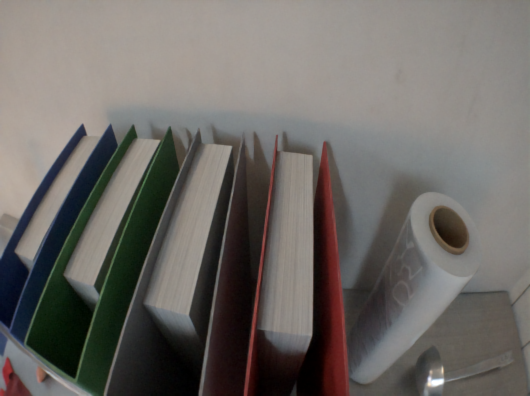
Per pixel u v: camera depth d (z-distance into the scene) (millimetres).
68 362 188
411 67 261
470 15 211
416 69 261
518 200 342
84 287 195
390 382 415
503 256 432
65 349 186
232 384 268
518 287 480
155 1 246
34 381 747
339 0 233
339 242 447
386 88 281
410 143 318
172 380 247
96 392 153
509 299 509
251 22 257
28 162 421
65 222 226
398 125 306
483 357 420
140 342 182
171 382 244
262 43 269
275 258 217
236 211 265
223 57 282
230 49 276
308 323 185
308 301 195
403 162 336
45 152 398
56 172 263
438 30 230
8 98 324
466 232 224
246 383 148
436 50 243
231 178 308
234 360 281
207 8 250
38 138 378
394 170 346
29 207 219
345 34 253
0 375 678
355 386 414
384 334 300
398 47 251
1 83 304
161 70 296
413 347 451
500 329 450
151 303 186
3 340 1453
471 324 468
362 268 487
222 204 273
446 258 211
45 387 752
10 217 575
